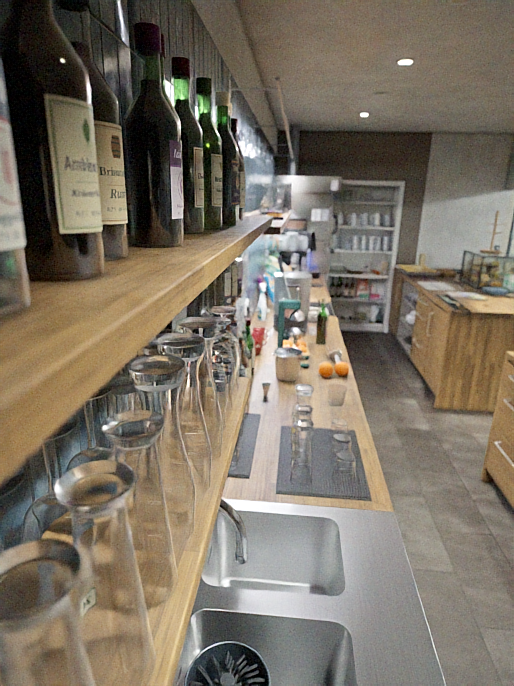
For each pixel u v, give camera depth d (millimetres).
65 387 202
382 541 1220
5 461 161
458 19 2078
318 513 1322
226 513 841
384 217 5951
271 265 3917
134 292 339
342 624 980
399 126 5138
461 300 4119
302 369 2429
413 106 4026
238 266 1618
